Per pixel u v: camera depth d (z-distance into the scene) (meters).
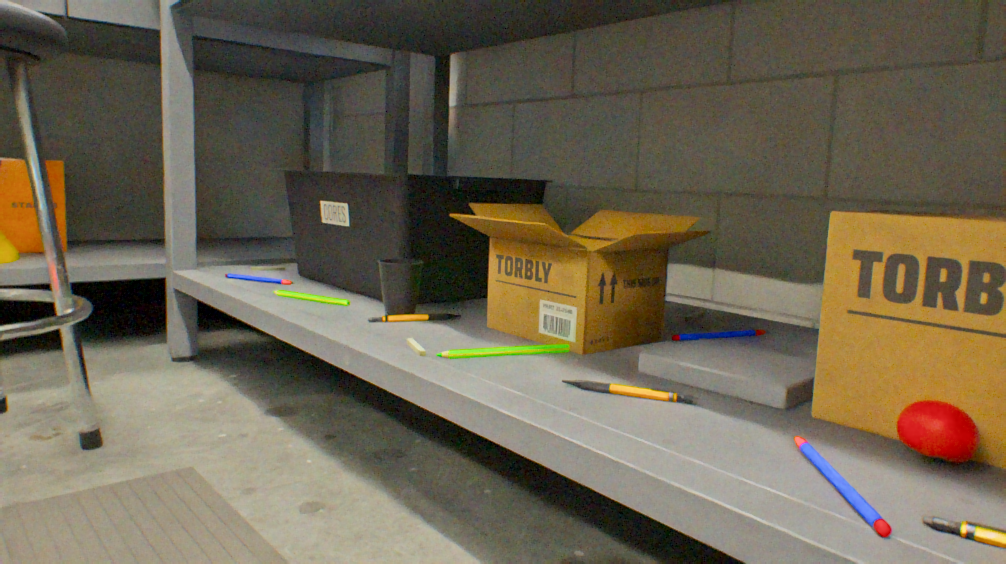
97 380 1.402
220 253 1.870
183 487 0.938
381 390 1.413
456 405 0.740
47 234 1.010
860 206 1.143
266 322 1.127
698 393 0.767
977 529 0.458
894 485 0.543
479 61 1.870
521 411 0.682
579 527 0.882
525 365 0.854
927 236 0.616
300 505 0.910
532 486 0.995
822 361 0.689
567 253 0.929
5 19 0.891
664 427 0.653
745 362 0.807
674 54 1.401
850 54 1.143
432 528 0.864
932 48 1.052
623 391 0.744
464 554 0.807
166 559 0.762
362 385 1.441
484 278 1.311
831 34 1.164
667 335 1.062
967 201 1.027
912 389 0.631
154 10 1.571
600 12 1.316
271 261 1.806
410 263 1.136
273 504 0.910
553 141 1.673
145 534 0.812
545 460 0.639
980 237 0.588
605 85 1.541
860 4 1.127
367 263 1.272
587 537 0.858
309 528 0.852
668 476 0.543
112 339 1.737
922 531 0.470
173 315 1.531
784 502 0.505
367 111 2.330
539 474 1.037
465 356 0.877
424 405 0.787
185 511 0.873
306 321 1.056
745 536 0.487
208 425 1.181
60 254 1.023
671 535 0.871
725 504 0.499
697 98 1.366
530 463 1.076
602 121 1.553
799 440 0.608
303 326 1.023
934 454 0.571
